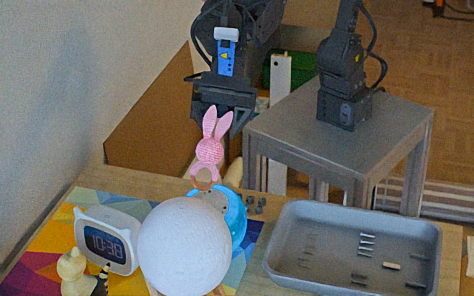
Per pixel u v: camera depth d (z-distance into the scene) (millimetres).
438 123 3224
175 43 2148
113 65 1750
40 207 1491
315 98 1764
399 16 4250
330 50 1567
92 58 1635
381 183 2642
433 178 2868
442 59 3772
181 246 1096
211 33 1210
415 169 1774
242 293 1252
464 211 2572
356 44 1555
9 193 1364
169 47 2105
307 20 2506
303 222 1410
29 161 1424
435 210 2601
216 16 1221
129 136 1877
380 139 1611
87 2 1571
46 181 1503
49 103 1472
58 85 1498
